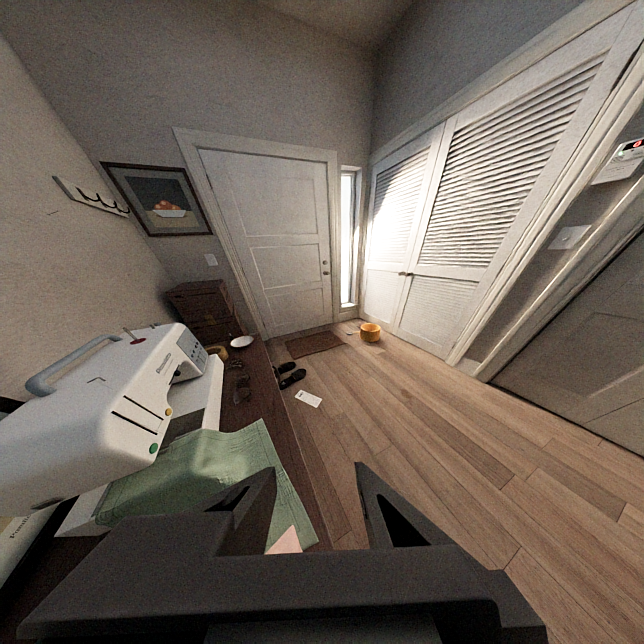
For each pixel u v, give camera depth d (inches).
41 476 6.67
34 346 15.39
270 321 73.23
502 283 36.27
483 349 44.40
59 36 27.10
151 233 43.08
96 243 27.37
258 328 71.99
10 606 8.22
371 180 56.31
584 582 19.43
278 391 19.84
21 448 6.76
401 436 35.32
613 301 26.69
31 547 9.50
